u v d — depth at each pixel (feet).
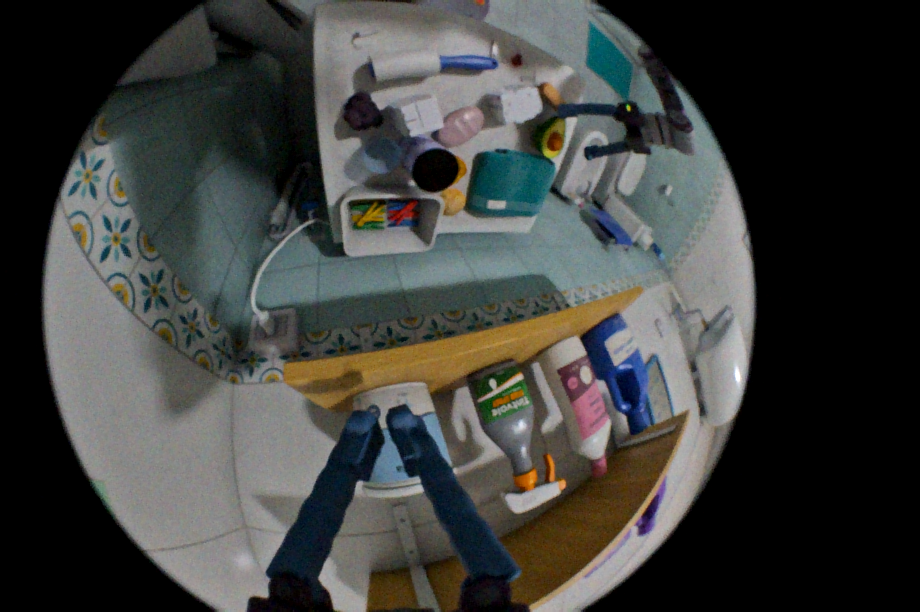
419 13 0.400
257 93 1.268
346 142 1.040
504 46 0.547
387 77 0.675
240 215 1.450
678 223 1.923
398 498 0.853
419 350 0.636
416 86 0.816
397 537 0.702
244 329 1.371
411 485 0.529
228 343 1.174
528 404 0.776
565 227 2.609
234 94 0.888
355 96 0.755
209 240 1.031
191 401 0.685
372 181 1.297
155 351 0.520
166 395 0.522
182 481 0.379
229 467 0.767
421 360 0.617
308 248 1.898
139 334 0.434
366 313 1.527
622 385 0.865
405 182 1.350
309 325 1.440
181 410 0.590
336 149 1.061
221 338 1.100
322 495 0.254
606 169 3.001
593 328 1.040
